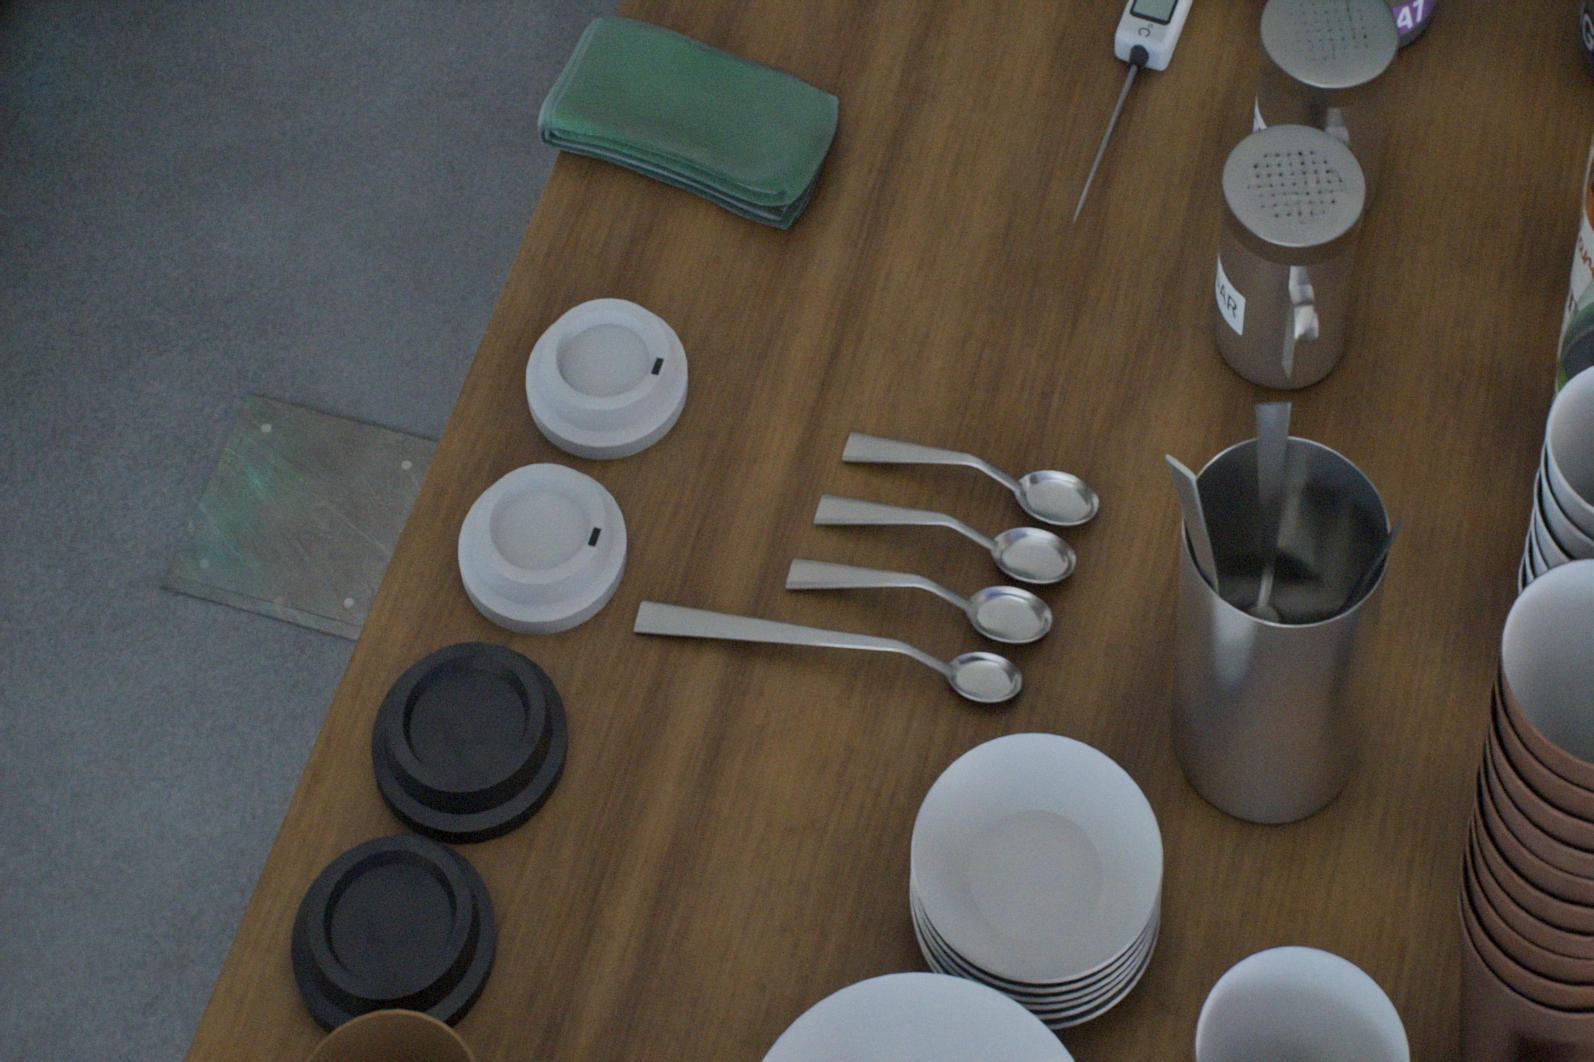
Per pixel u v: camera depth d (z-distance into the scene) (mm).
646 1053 1445
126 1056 2565
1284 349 1641
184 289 3043
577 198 1752
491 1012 1459
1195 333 1685
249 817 2695
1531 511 1612
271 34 3242
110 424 2948
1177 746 1522
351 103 3182
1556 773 1236
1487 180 1744
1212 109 1780
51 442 2937
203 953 2619
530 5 3257
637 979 1467
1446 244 1718
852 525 1617
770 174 1730
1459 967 1461
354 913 1472
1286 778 1484
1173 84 1792
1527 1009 1321
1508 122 1769
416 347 2994
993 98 1789
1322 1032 1355
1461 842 1499
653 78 1783
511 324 1700
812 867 1500
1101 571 1596
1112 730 1541
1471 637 1568
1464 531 1605
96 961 2617
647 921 1485
